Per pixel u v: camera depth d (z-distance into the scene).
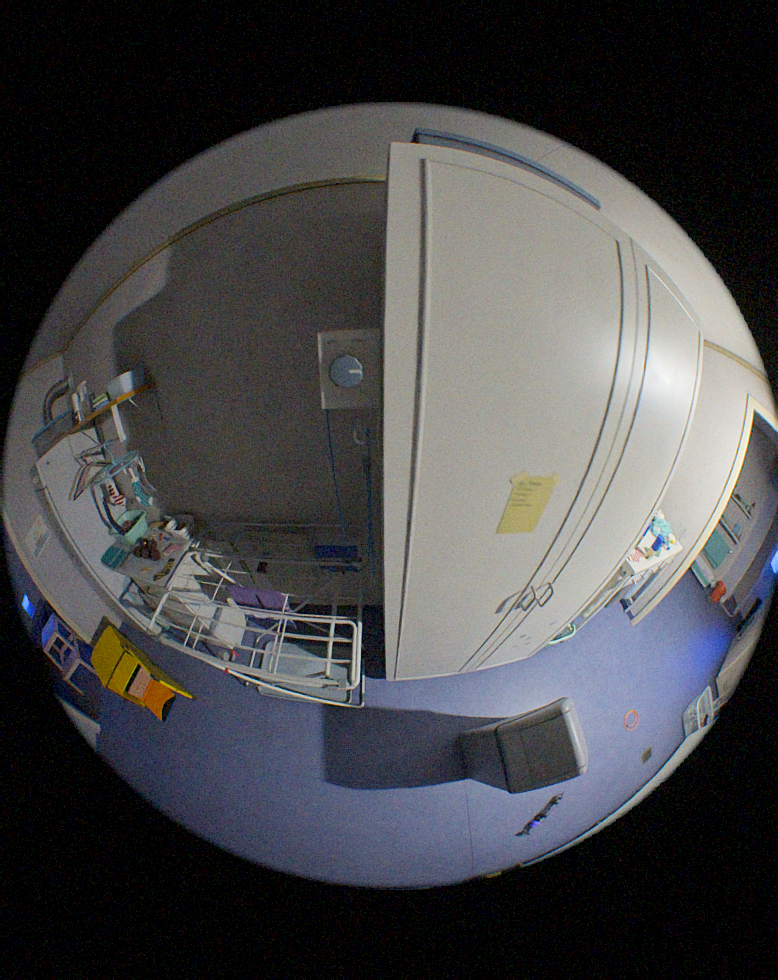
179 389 0.739
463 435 0.364
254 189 0.237
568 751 0.317
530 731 0.477
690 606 1.092
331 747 0.852
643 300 0.180
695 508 0.787
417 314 0.260
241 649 1.309
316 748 0.831
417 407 0.336
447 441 0.369
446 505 0.441
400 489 0.415
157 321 0.521
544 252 0.184
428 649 0.873
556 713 0.462
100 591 0.742
